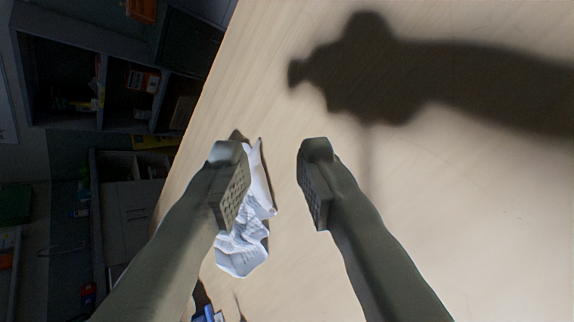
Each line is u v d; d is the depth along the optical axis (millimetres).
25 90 1278
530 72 104
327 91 187
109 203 1939
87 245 2008
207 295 367
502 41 111
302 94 208
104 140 2172
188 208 78
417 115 139
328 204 81
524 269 107
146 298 53
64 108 1617
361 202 79
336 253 184
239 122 287
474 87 119
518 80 107
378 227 71
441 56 129
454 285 127
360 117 166
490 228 115
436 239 132
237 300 298
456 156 125
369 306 58
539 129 102
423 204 137
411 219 142
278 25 230
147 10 1326
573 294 96
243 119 280
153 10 1349
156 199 2210
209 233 80
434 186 133
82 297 1724
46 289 1749
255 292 268
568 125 96
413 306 51
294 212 218
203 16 1200
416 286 54
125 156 2384
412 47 140
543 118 102
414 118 140
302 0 206
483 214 117
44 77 1534
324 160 98
